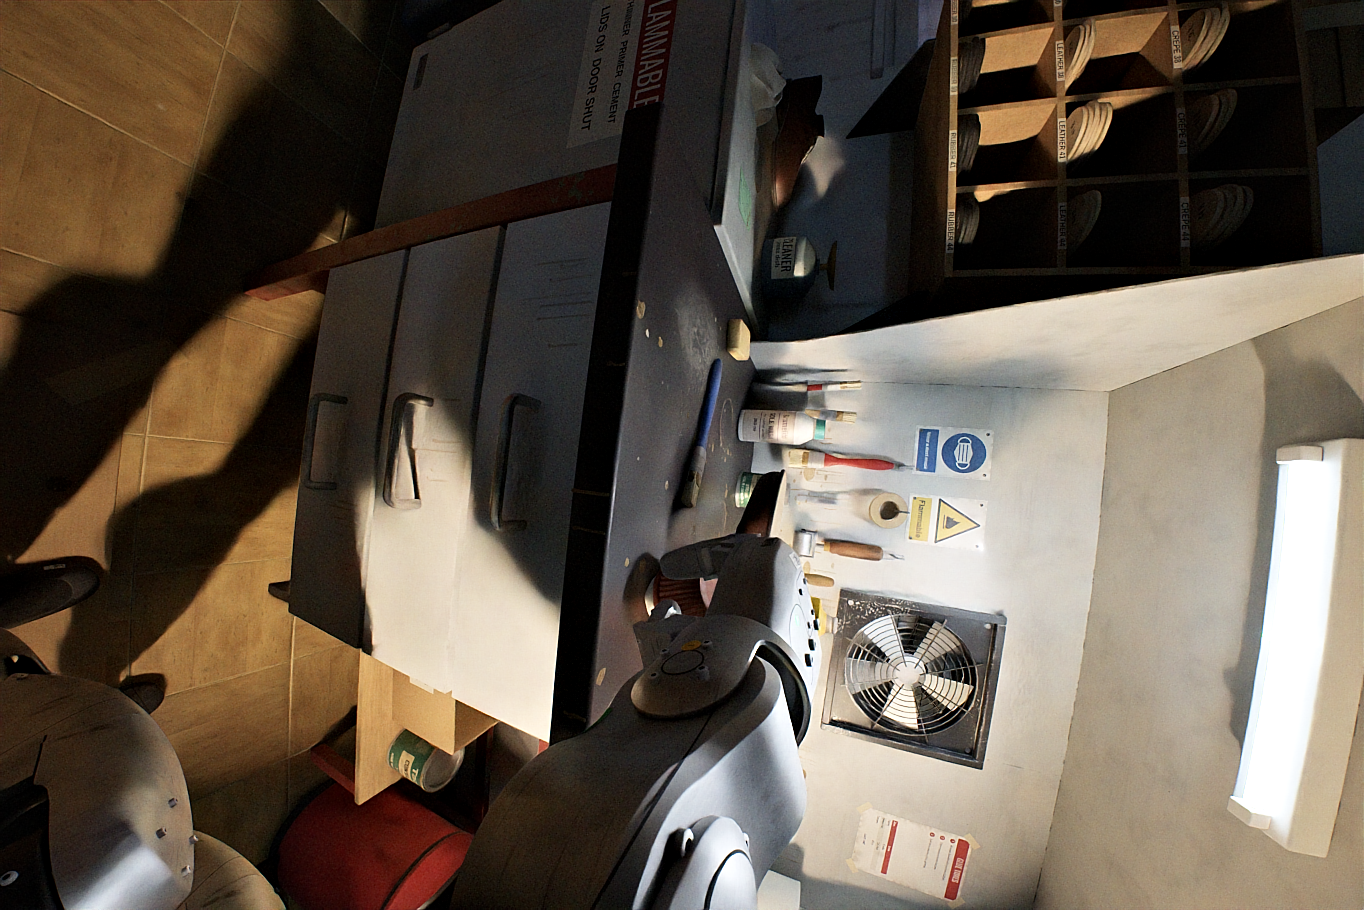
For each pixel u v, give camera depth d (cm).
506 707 36.0
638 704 10.6
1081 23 48.3
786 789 9.5
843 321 86.3
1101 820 51.2
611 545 29.0
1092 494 62.8
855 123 87.0
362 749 72.1
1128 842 46.0
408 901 64.5
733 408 62.9
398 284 45.6
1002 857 63.7
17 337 41.5
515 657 35.8
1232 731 36.2
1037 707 63.8
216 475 63.2
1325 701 27.0
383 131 81.4
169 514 57.8
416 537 41.6
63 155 42.7
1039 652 64.3
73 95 42.3
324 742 83.1
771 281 74.5
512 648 36.0
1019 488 66.9
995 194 52.9
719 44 49.1
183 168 53.9
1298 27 39.0
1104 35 49.0
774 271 73.0
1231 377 41.0
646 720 10.1
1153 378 53.0
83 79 42.8
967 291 56.8
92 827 17.4
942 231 56.4
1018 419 67.5
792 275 72.3
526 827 6.7
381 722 75.7
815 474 80.1
